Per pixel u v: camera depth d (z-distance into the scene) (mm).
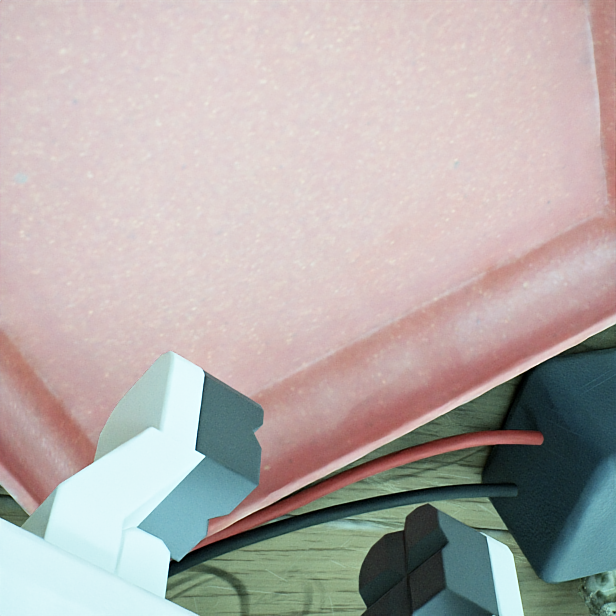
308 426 302
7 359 258
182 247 259
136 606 103
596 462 329
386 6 237
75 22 213
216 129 241
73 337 265
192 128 239
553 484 348
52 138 227
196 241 259
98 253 251
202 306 274
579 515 340
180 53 226
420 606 154
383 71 248
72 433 283
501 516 377
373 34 241
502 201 290
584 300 305
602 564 361
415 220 283
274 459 300
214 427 142
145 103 230
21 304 252
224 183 252
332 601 409
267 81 238
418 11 241
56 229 242
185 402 142
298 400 303
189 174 246
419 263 294
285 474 299
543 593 471
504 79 263
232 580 375
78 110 225
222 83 234
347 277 287
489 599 155
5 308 251
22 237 240
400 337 305
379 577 166
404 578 163
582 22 261
